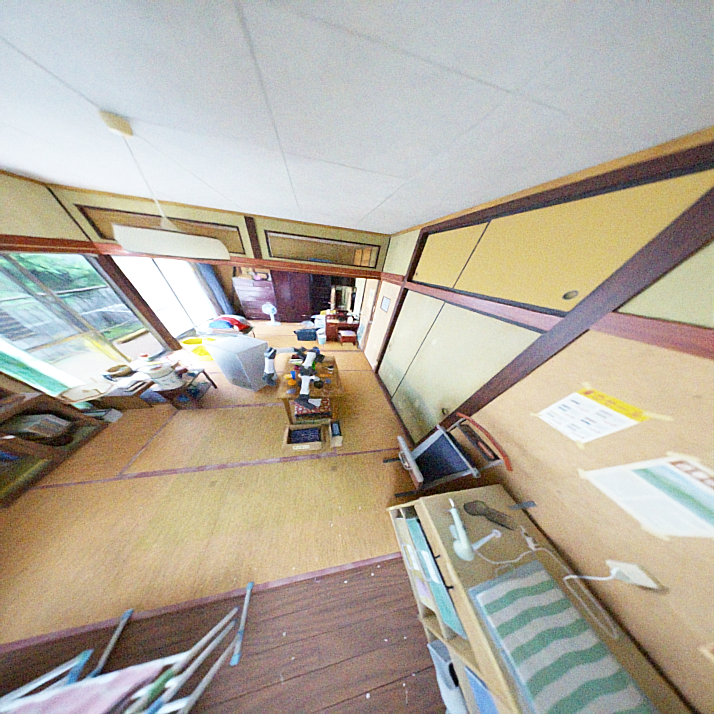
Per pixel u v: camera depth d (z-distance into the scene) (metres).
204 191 1.384
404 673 0.828
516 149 0.590
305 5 0.309
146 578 0.991
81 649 0.805
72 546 1.068
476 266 1.127
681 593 0.506
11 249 1.443
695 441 0.481
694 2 0.262
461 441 1.271
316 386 1.663
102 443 1.616
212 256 0.928
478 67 0.372
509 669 0.508
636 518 0.573
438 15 0.303
